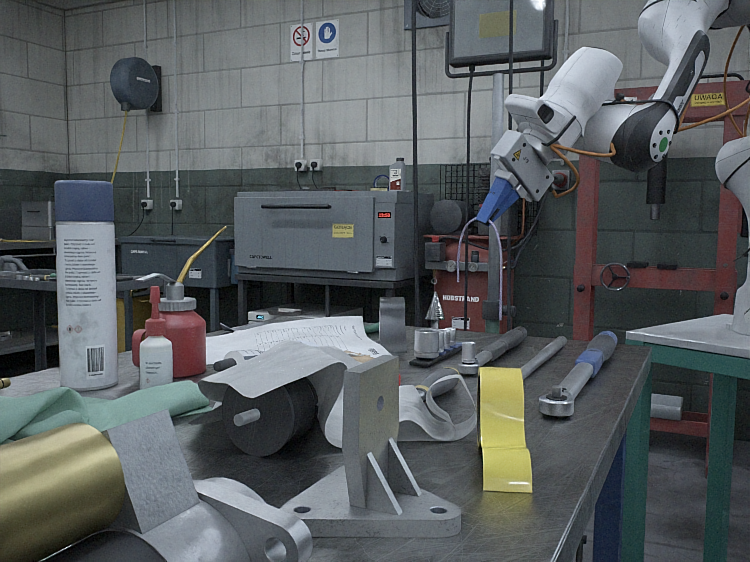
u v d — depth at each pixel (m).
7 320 4.752
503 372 0.603
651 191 3.049
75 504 0.264
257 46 4.341
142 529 0.285
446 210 3.447
